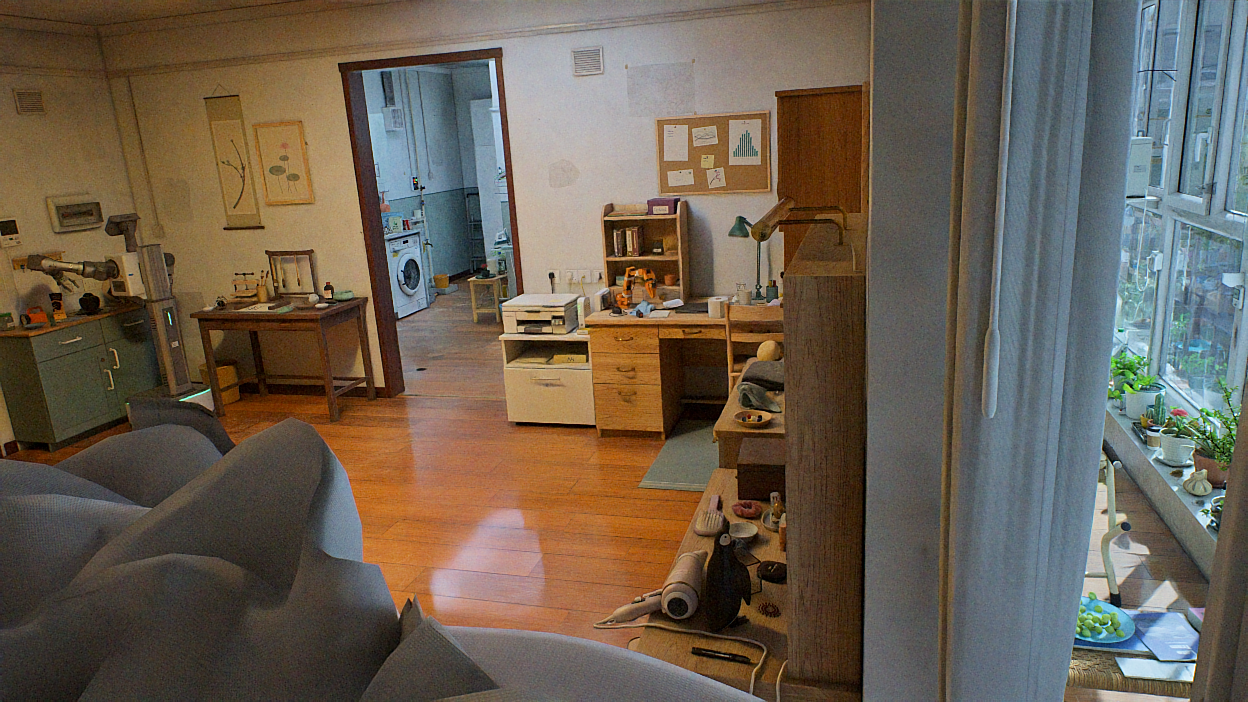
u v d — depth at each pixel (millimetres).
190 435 269
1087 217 860
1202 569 3168
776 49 4708
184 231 6176
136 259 5303
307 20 5458
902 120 1082
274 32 5546
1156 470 3680
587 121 5118
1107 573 3057
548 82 5121
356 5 5330
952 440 975
